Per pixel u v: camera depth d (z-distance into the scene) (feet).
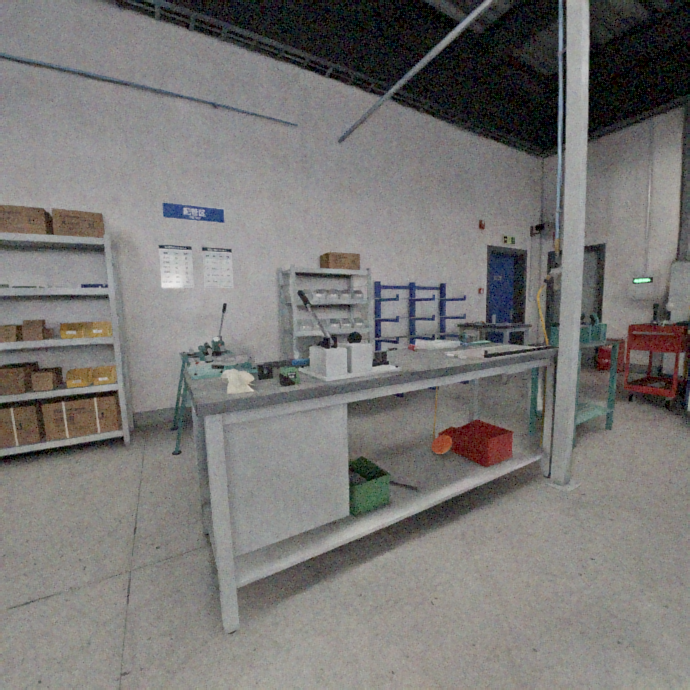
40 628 3.635
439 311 16.783
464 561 4.637
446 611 3.852
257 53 11.284
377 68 13.744
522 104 18.581
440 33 14.651
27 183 8.621
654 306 11.529
